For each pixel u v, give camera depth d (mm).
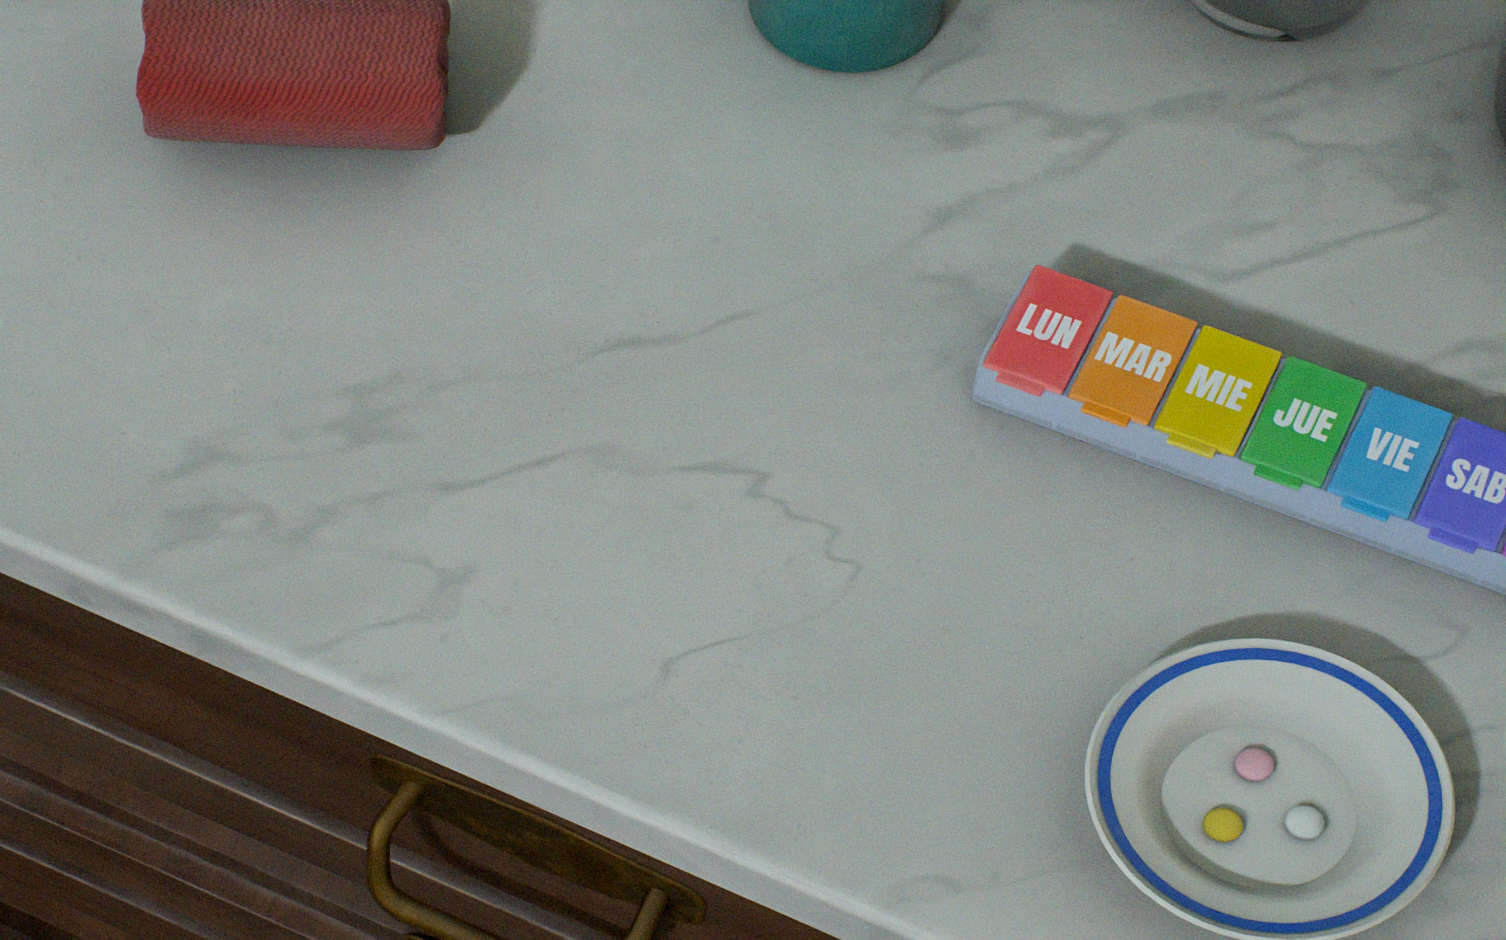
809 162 1103
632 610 1018
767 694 1008
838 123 1111
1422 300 1096
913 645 1020
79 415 1035
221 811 1185
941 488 1047
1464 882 996
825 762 999
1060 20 1139
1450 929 988
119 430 1034
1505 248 1108
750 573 1027
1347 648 1031
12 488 1021
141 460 1030
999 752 1005
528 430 1045
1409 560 1048
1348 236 1106
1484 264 1105
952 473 1050
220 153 1086
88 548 1014
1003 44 1133
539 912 1149
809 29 1102
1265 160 1118
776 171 1100
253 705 1085
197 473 1029
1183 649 1004
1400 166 1121
